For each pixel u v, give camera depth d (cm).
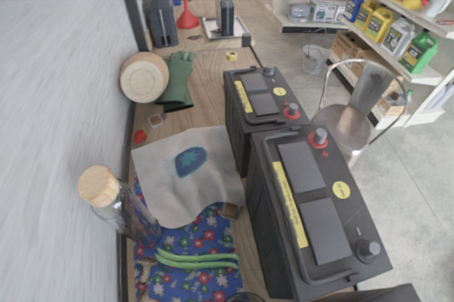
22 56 21.1
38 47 23.8
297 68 242.2
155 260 39.4
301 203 26.8
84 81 36.4
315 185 27.6
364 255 22.4
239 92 44.1
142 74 50.5
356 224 25.0
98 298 29.1
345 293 32.3
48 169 24.3
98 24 43.2
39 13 24.3
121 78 49.4
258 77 46.3
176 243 43.5
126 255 41.5
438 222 137.1
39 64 23.9
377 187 155.7
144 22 95.7
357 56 201.2
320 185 27.6
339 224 24.6
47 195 23.3
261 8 358.1
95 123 40.1
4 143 17.9
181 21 115.5
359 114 137.0
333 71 239.1
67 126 29.9
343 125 130.5
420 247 127.5
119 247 39.7
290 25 284.4
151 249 42.6
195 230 45.1
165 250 42.6
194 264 40.5
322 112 136.9
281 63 247.3
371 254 21.4
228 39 109.0
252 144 33.4
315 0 274.6
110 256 37.0
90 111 38.3
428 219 138.8
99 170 25.9
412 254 125.2
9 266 16.4
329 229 24.3
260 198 34.2
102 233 36.1
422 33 129.6
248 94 43.8
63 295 22.0
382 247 23.1
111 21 51.5
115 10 54.9
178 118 63.2
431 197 149.2
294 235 23.8
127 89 51.1
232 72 47.2
